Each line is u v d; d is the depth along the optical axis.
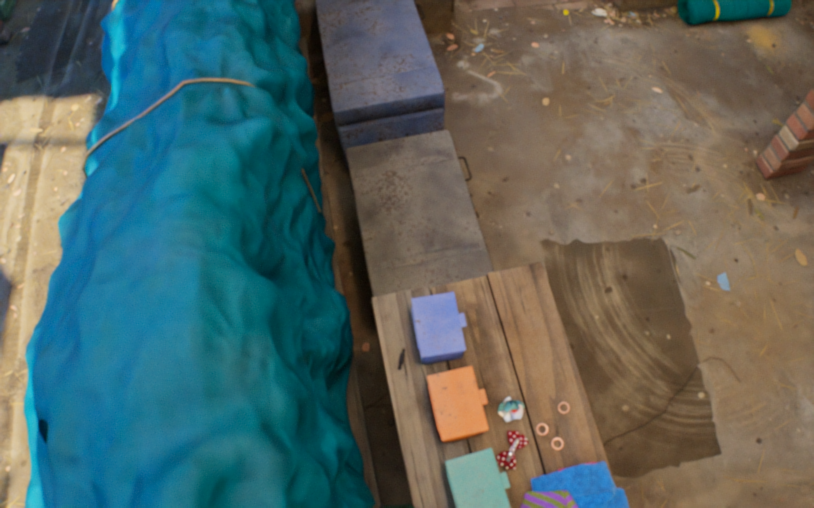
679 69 2.548
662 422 1.729
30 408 0.897
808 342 1.845
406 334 1.152
